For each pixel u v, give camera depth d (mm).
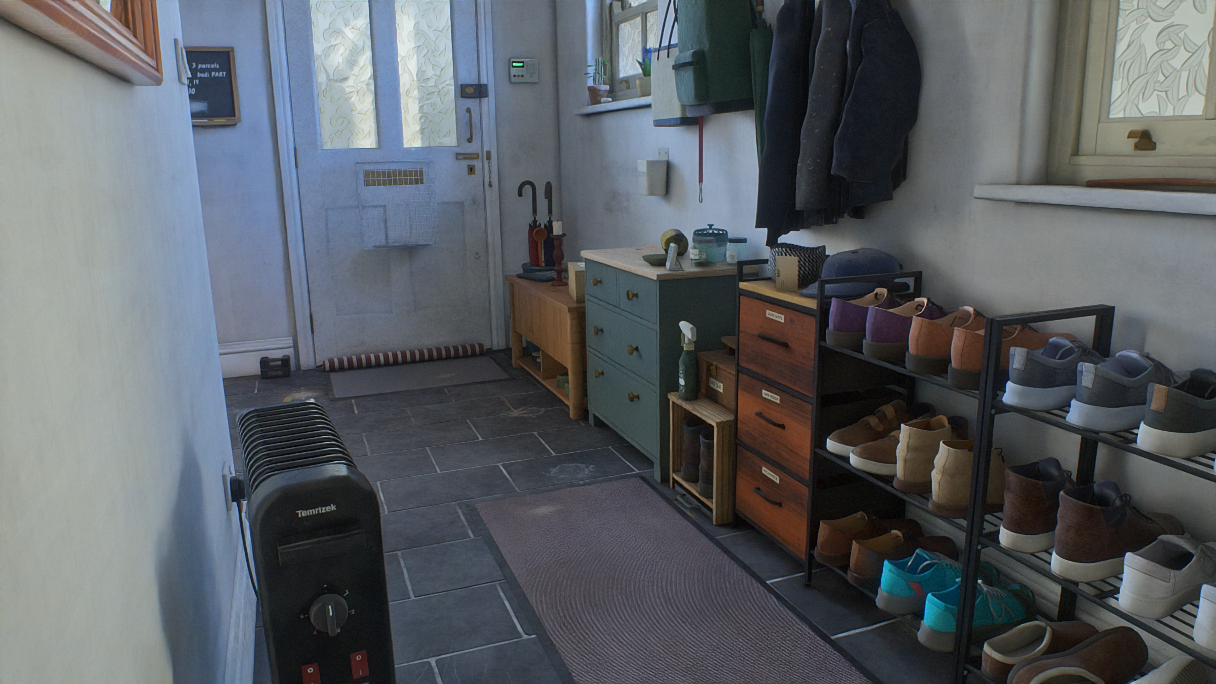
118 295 890
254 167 3865
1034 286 1648
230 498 1737
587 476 2699
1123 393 1204
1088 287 1531
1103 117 1578
